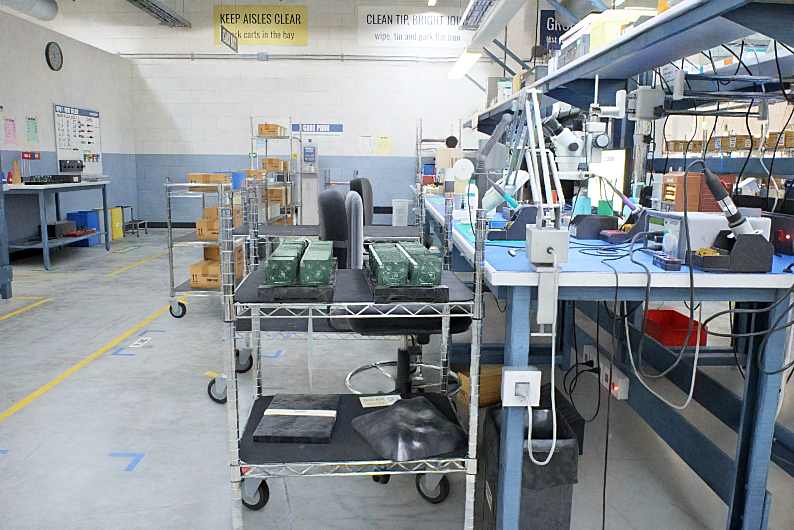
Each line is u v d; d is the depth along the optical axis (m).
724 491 1.721
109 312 4.501
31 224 7.035
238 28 9.662
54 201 7.530
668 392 3.049
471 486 1.536
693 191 1.755
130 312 4.512
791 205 1.873
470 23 9.046
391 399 1.892
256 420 1.725
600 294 1.440
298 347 3.728
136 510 1.950
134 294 5.119
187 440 2.458
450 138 6.497
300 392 3.000
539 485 1.606
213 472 2.208
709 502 2.036
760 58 2.042
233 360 1.430
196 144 9.953
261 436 1.587
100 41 9.672
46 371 3.219
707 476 1.818
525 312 1.440
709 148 7.608
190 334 3.967
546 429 1.805
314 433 1.602
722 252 1.431
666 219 1.569
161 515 1.927
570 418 2.374
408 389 2.387
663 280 1.407
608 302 5.062
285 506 1.997
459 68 5.800
